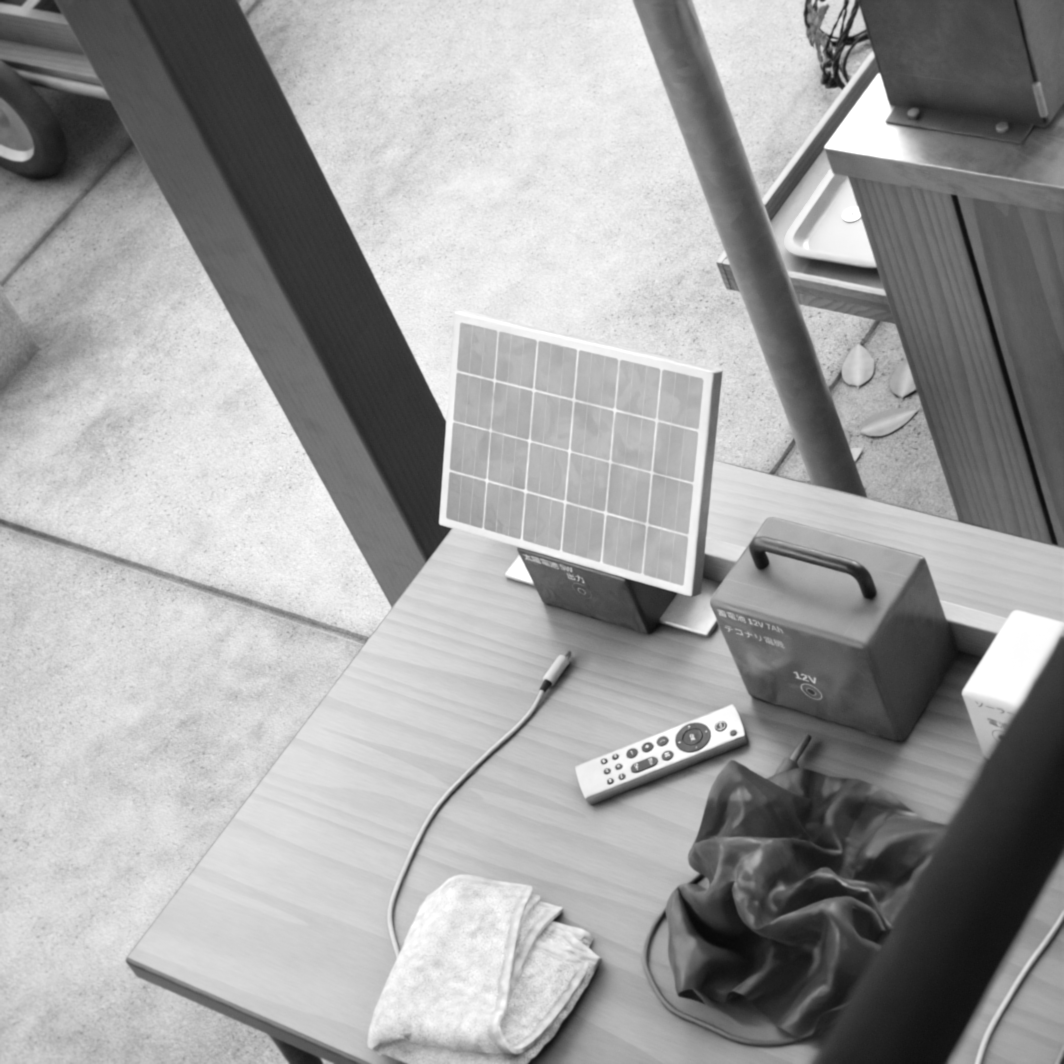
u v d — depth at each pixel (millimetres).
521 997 2157
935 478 3419
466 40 4362
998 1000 2046
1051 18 2432
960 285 2606
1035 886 369
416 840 2319
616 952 2183
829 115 2953
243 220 2551
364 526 2894
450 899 2226
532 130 4152
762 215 2565
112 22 2417
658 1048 2111
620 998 2152
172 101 2461
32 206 4429
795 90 4018
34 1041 3269
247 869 2362
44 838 3485
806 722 2278
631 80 4158
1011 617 2173
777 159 3926
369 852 2332
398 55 4393
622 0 4302
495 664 2431
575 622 2435
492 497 2401
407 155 4209
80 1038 3250
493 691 2410
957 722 2229
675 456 2276
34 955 3359
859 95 2989
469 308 3920
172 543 3783
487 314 3899
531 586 2482
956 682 2257
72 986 3307
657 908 2199
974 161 2478
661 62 2432
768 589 2217
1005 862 367
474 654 2447
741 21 4169
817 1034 2075
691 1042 2105
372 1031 2167
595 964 2166
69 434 4012
